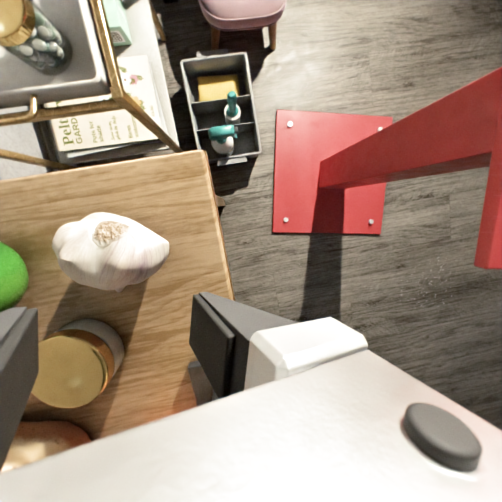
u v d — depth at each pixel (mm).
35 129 718
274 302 1019
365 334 1082
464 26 920
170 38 837
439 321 1107
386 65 916
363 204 977
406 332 1100
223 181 925
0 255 167
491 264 194
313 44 881
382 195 978
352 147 675
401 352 1113
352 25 884
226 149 780
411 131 447
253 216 956
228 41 854
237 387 54
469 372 1165
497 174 186
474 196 1029
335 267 1020
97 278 157
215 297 74
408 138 455
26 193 189
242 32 854
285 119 900
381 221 995
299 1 856
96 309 208
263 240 974
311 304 1036
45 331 207
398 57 915
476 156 334
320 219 970
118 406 223
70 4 354
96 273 156
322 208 964
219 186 927
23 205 190
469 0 908
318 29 875
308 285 1021
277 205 946
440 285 1079
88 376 185
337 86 911
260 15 685
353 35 889
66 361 182
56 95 355
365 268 1034
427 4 896
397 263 1044
